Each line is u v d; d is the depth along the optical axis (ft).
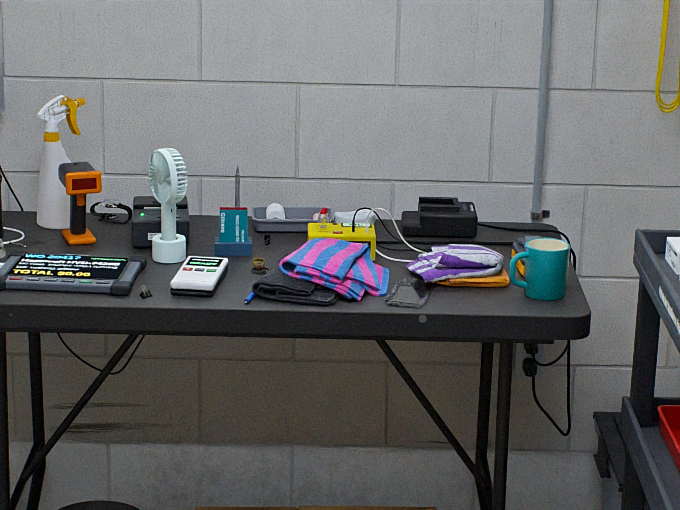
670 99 11.662
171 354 12.240
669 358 12.242
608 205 11.894
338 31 11.523
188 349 12.228
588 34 11.526
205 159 11.798
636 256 10.449
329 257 10.268
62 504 12.604
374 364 12.260
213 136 11.747
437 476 12.530
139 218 11.013
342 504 12.600
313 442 12.448
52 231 11.343
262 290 10.186
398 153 11.782
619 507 11.323
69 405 12.362
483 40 11.540
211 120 11.713
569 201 11.885
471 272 10.426
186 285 10.151
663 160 11.794
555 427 12.408
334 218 11.515
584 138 11.747
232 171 11.823
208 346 12.220
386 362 12.256
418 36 11.532
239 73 11.612
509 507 12.605
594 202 11.887
